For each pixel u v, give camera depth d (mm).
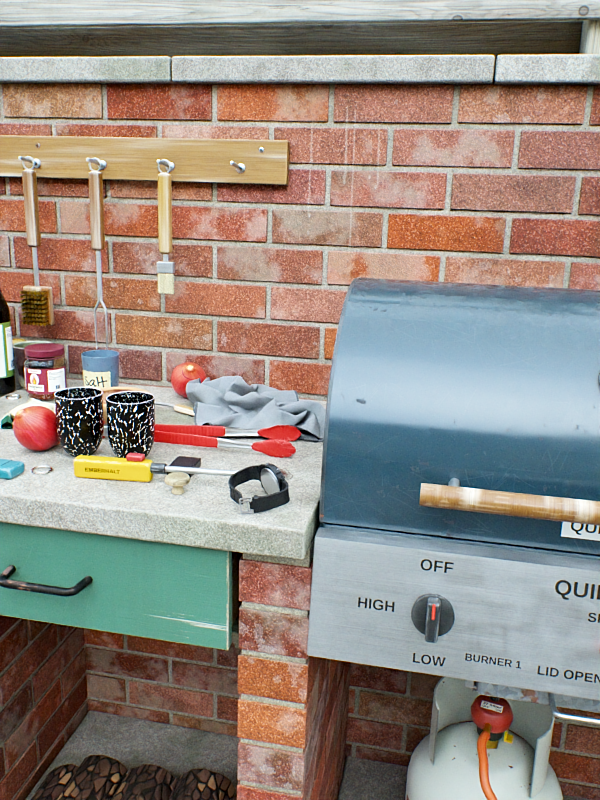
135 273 1538
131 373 1594
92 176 1433
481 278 1394
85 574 1049
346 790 1629
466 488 885
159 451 1199
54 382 1445
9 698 1492
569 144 1304
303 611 1019
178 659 1768
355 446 959
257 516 973
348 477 967
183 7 1493
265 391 1477
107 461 1069
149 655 1783
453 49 1518
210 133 1428
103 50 1665
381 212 1404
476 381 944
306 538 954
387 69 1313
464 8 1390
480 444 928
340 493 974
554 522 925
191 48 1624
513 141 1322
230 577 1011
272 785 1102
